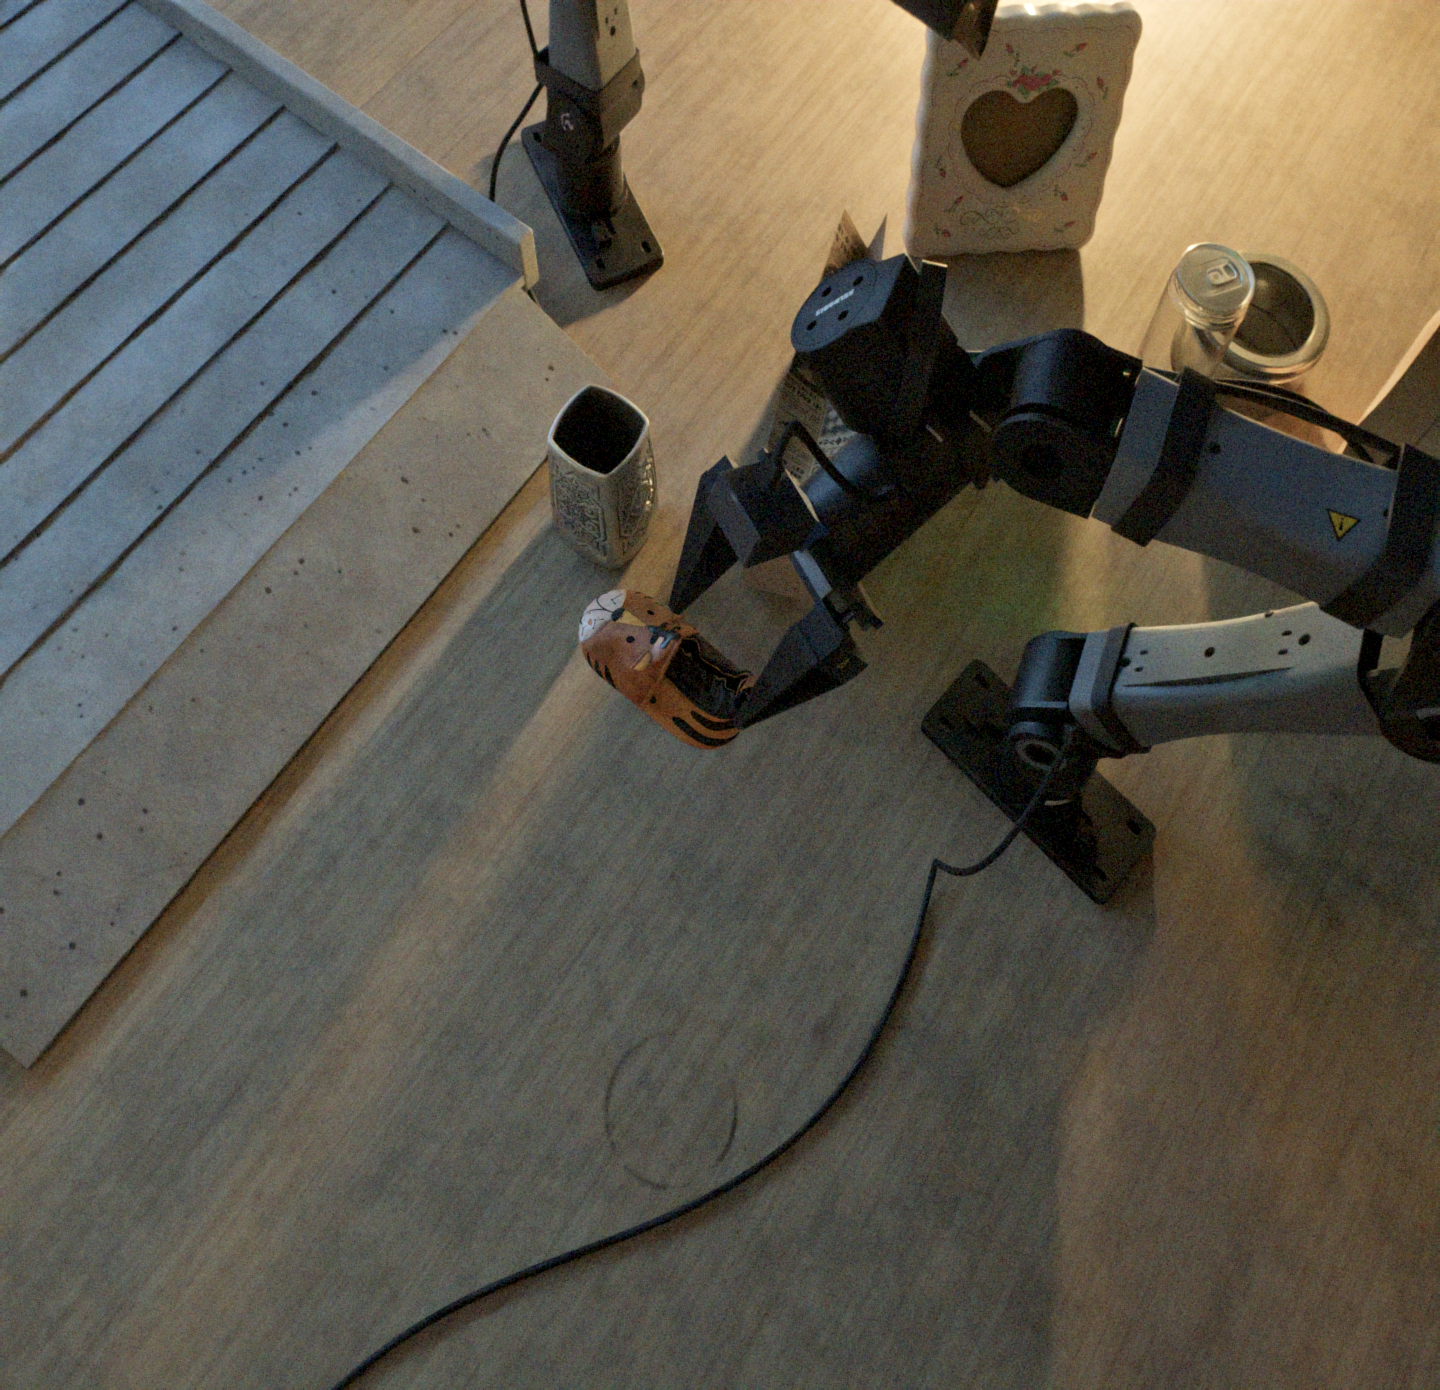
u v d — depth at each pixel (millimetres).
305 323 1042
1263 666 710
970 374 665
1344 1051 892
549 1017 872
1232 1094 876
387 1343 784
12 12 1166
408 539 991
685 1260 816
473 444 1026
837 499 689
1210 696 735
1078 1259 829
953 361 657
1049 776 811
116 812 882
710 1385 788
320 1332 788
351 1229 813
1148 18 1303
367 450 997
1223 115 1253
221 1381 775
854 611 688
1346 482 607
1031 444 625
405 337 1041
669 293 1128
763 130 1213
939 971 899
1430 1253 842
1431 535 590
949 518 1050
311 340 1035
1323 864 947
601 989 882
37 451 980
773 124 1216
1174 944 916
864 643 1000
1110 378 630
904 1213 834
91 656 912
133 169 1100
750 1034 875
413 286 1063
